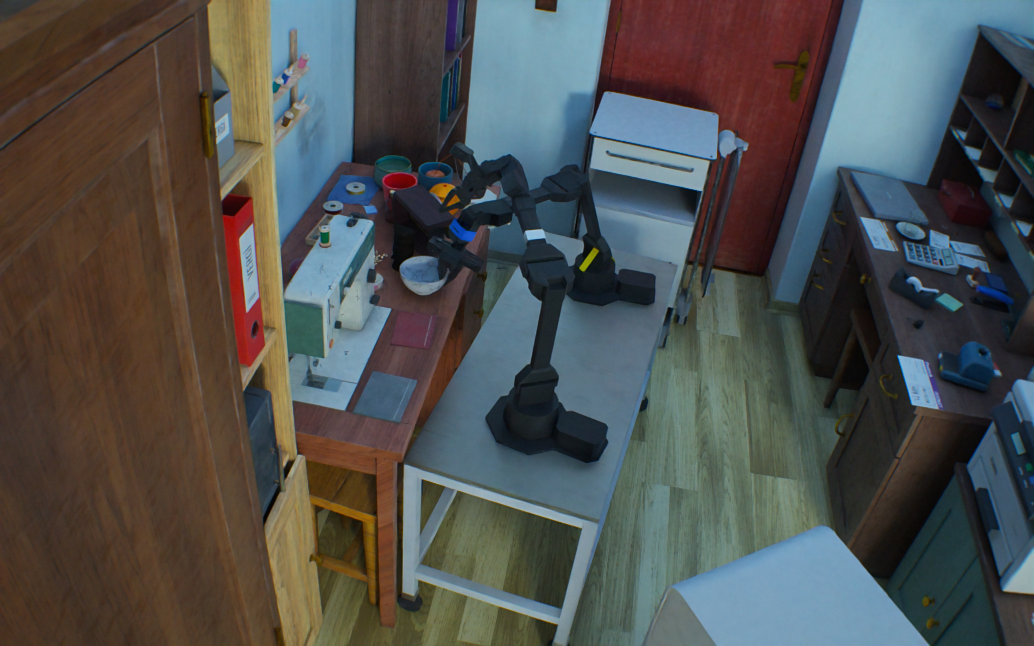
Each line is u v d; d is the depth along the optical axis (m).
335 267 1.897
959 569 2.052
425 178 2.708
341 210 2.604
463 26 3.150
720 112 3.559
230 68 1.313
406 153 2.965
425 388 2.024
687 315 3.566
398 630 2.318
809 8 3.230
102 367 0.553
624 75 3.531
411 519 2.114
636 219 3.135
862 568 1.551
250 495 0.898
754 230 3.863
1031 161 2.503
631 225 3.153
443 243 2.244
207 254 0.692
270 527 1.681
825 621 1.446
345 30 2.651
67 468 0.522
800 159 3.642
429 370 2.075
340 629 2.295
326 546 2.519
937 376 2.273
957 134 3.023
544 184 2.307
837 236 3.260
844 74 3.106
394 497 1.990
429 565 2.511
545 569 2.547
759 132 3.583
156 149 0.578
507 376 2.270
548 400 2.086
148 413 0.634
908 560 2.390
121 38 0.487
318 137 2.613
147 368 0.622
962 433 2.207
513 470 2.006
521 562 2.558
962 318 2.528
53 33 0.390
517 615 2.404
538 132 3.458
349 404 1.951
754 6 3.267
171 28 0.557
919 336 2.420
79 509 0.544
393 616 2.284
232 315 0.771
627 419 2.186
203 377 0.726
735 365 3.434
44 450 0.492
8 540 0.459
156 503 0.669
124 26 0.485
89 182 0.494
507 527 2.662
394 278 2.362
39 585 0.499
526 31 3.212
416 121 2.887
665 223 3.118
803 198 3.488
